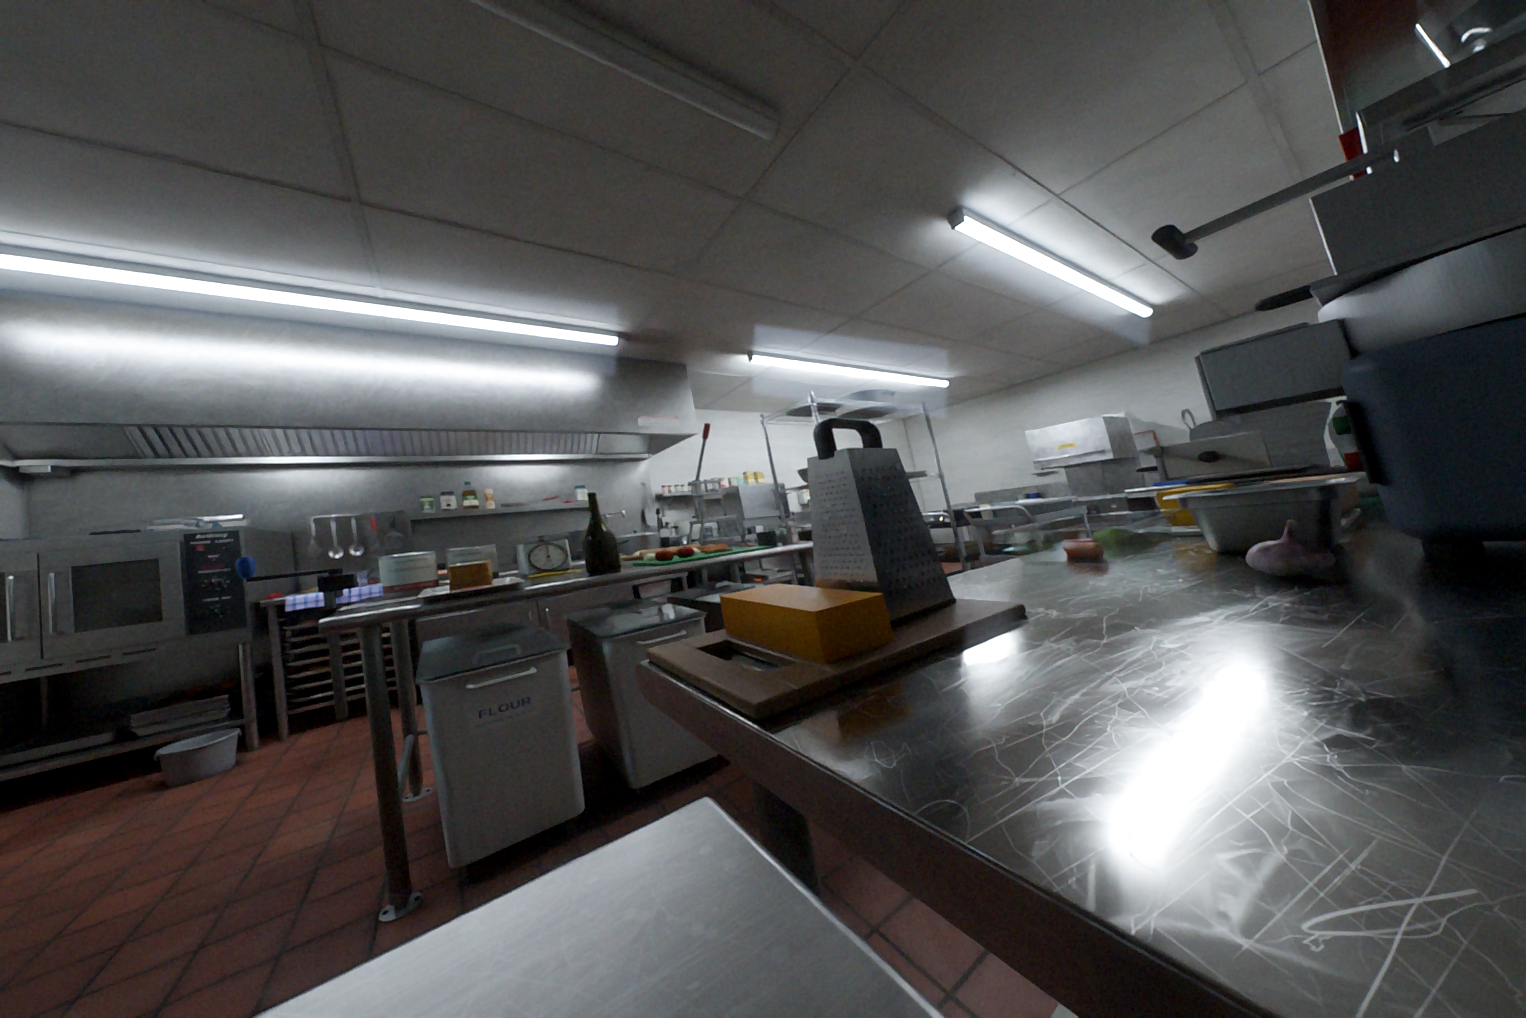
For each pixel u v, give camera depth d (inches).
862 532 15.41
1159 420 170.66
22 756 73.33
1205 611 13.71
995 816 5.99
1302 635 10.97
